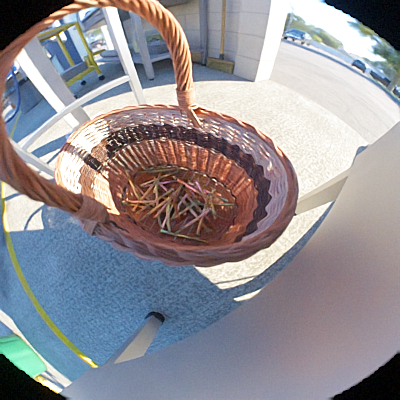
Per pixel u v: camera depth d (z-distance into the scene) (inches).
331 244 4.05
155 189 16.54
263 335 2.50
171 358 3.11
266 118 24.06
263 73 27.62
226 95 26.85
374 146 5.15
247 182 13.78
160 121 11.49
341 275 2.51
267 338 2.29
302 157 20.99
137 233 13.04
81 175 11.26
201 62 33.71
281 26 10.85
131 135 13.54
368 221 3.00
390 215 2.15
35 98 36.91
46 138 25.90
